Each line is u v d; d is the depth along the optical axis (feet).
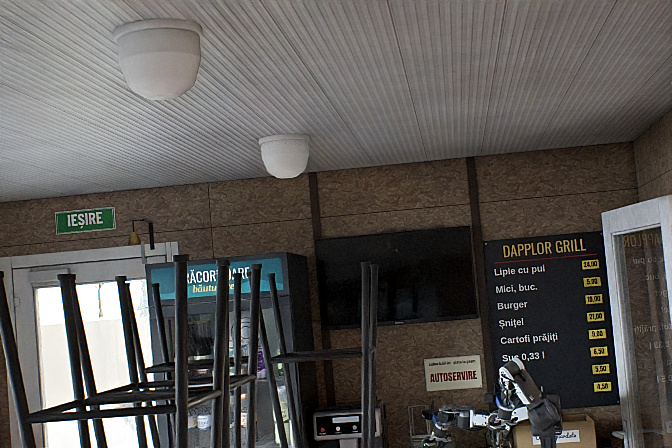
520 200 16.604
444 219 16.717
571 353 16.354
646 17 8.545
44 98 9.702
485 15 8.053
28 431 6.314
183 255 6.166
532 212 16.573
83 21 7.301
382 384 16.685
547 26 8.567
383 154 15.575
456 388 16.543
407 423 16.610
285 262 14.622
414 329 16.677
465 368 16.543
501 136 14.724
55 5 6.877
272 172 13.088
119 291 8.637
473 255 16.638
